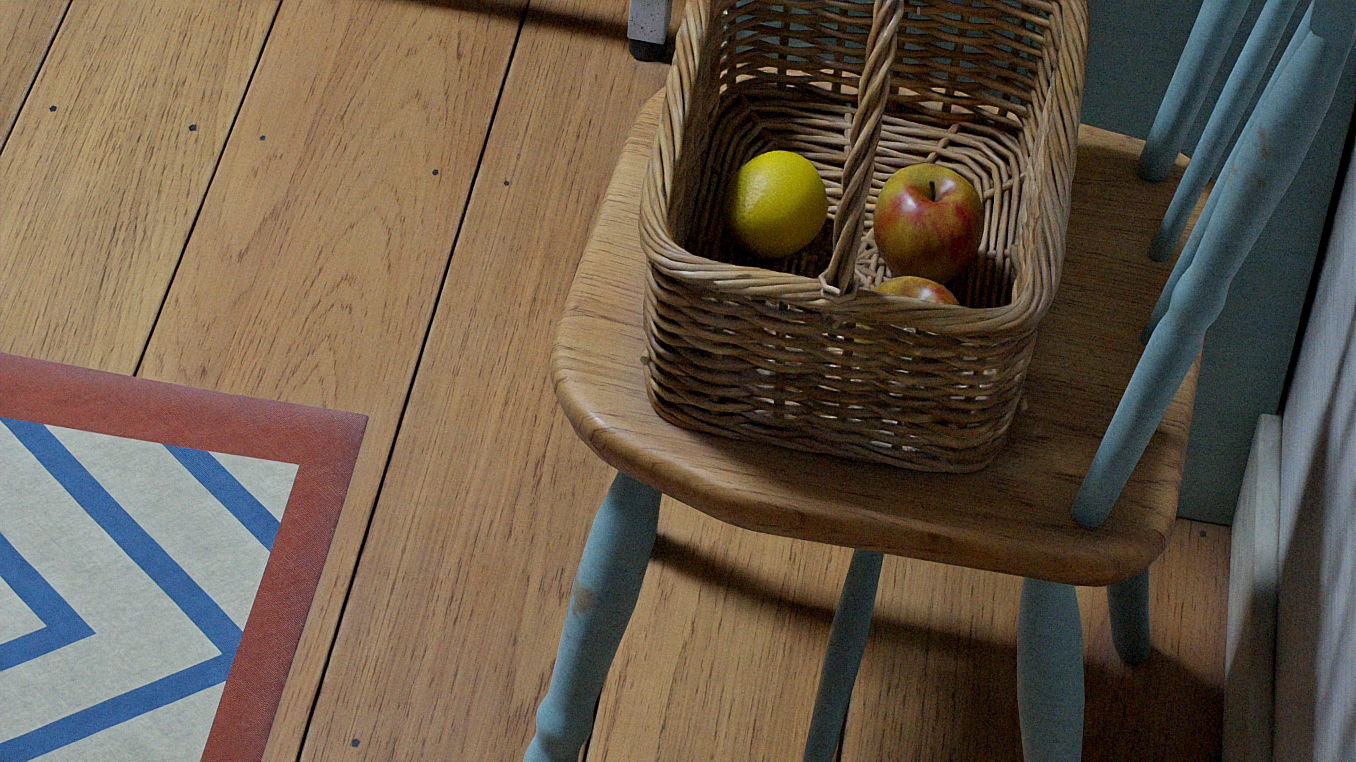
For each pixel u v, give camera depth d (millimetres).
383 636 2445
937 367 1892
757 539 2543
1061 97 2001
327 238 2748
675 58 2007
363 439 2586
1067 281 2086
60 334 2644
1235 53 2309
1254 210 1733
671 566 2516
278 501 2524
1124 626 2448
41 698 2371
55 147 2803
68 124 2826
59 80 2866
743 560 2526
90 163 2792
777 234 2025
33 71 2873
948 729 2422
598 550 2048
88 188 2770
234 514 2511
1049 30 2114
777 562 2527
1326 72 1666
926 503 1936
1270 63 2310
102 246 2721
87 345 2638
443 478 2563
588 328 2019
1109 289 2082
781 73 2174
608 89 2913
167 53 2903
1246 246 1757
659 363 1939
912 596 2512
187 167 2798
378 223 2766
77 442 2553
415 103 2880
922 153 2154
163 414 2582
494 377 2647
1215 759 2421
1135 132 2366
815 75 2171
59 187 2768
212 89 2873
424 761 2364
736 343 1904
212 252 2726
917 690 2446
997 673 2464
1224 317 2459
